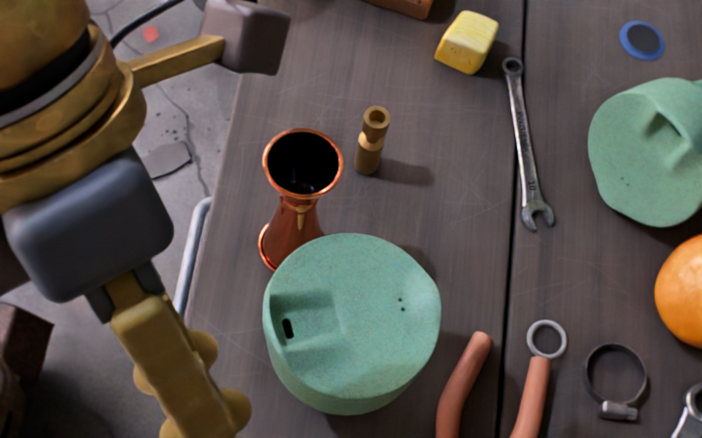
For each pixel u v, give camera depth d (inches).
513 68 29.88
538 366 25.23
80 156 11.88
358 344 21.54
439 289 26.50
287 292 21.50
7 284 13.07
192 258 30.43
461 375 24.90
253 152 27.68
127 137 12.37
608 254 27.50
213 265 26.11
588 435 25.17
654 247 27.75
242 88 28.54
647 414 25.58
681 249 25.51
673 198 26.28
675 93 25.65
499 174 28.22
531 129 29.00
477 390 25.40
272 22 14.08
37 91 11.52
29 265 11.93
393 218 27.26
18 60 11.00
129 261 12.42
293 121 28.25
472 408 25.18
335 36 29.68
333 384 21.00
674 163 25.62
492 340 25.50
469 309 26.34
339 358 21.27
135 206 12.08
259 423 24.43
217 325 25.41
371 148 26.53
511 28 30.54
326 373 21.09
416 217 27.35
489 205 27.75
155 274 12.83
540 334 26.25
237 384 24.80
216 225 26.61
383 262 22.37
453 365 25.62
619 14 31.30
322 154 23.34
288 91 28.66
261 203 27.03
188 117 66.75
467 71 29.45
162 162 64.87
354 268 22.27
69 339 59.25
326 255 22.29
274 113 28.29
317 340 21.38
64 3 11.19
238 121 28.06
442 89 29.26
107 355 59.10
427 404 25.10
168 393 13.87
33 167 11.75
